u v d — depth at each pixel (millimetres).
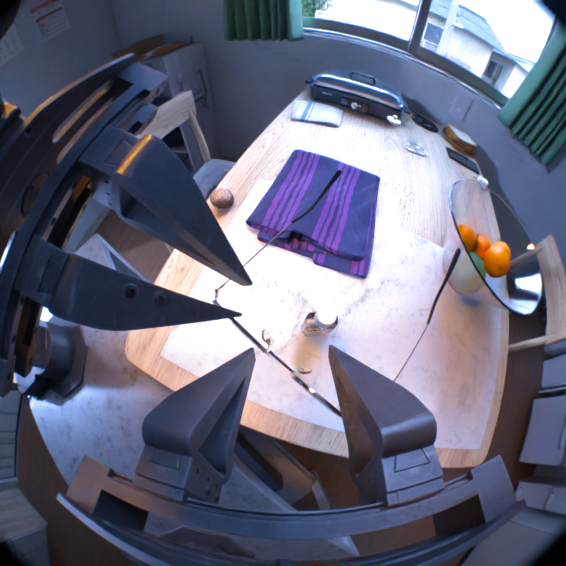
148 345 328
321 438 280
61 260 50
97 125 55
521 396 812
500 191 755
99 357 375
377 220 429
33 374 289
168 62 595
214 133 1206
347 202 433
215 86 927
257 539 238
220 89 941
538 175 515
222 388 85
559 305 335
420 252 404
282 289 369
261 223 402
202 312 88
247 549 224
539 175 510
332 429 285
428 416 53
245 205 435
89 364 366
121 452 298
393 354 328
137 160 59
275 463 681
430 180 498
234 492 288
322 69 705
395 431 52
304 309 357
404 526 579
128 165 58
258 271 381
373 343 336
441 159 551
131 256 1178
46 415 296
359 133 563
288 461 685
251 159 494
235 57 741
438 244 415
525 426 706
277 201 420
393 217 436
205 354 326
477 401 283
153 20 512
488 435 249
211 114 1079
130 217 94
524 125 382
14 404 652
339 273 382
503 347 322
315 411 296
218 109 1075
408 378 312
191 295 362
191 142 1055
